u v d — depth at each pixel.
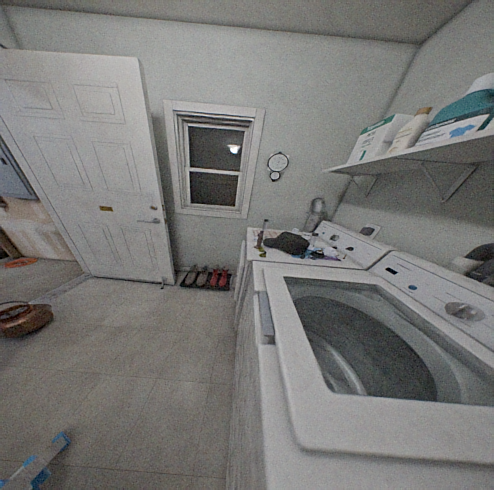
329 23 0.790
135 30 0.872
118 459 0.596
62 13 0.851
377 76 0.928
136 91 0.785
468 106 0.458
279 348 0.320
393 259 0.656
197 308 1.351
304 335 0.353
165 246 1.331
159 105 1.049
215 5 0.756
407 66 0.900
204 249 1.719
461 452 0.205
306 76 0.941
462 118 0.464
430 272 0.528
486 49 0.592
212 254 1.754
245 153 1.252
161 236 1.276
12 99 0.843
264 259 0.765
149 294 1.465
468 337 0.388
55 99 0.828
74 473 0.560
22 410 0.695
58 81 0.788
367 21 0.766
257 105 1.026
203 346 1.039
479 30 0.621
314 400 0.243
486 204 0.533
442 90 0.716
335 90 0.969
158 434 0.663
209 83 0.978
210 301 1.446
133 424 0.684
